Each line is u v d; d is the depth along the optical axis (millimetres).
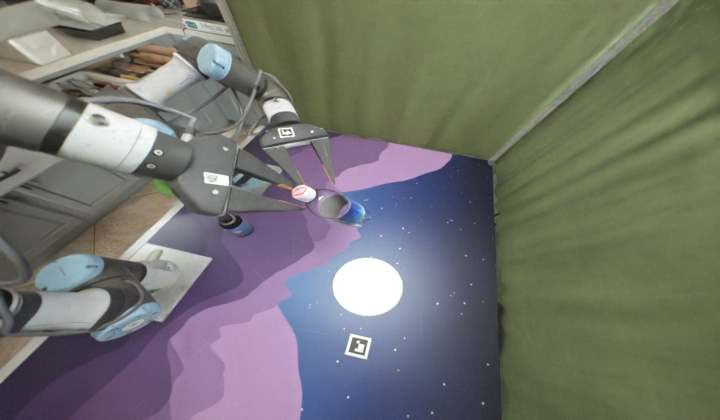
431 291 604
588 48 523
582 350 374
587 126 524
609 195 414
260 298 568
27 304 262
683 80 369
